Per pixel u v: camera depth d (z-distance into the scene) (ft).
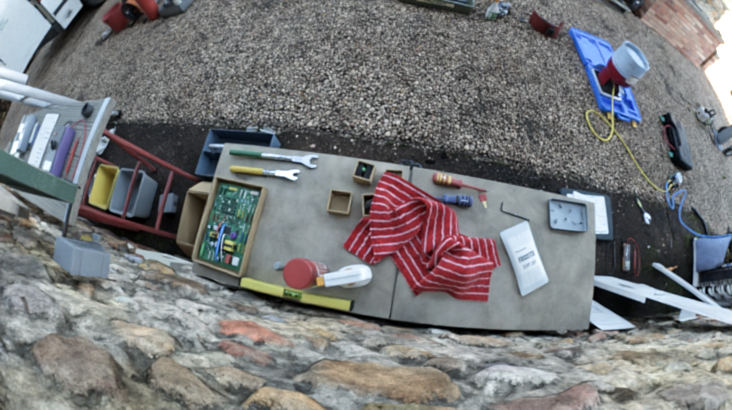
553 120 4.604
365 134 4.487
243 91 4.733
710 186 4.288
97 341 0.544
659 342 1.358
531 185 4.257
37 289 0.500
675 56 5.711
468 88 4.728
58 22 4.555
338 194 2.497
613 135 4.537
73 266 0.774
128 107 4.818
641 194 4.240
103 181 4.054
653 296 2.254
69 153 1.801
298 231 2.434
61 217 1.627
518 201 2.491
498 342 1.898
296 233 2.430
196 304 1.410
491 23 5.237
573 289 2.271
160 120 4.684
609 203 4.051
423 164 4.345
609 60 4.132
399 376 1.018
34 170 0.710
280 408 0.602
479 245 2.332
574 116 4.640
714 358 0.565
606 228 3.938
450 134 4.480
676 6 4.168
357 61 4.859
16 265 0.518
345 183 2.537
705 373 0.468
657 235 3.990
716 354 0.585
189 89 4.838
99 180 3.940
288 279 1.692
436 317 2.250
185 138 4.518
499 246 2.390
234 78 4.820
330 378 0.907
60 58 6.017
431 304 2.278
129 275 1.574
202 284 2.062
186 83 4.855
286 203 2.495
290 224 2.449
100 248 1.004
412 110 4.565
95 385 0.314
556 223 2.426
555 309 2.232
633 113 4.609
